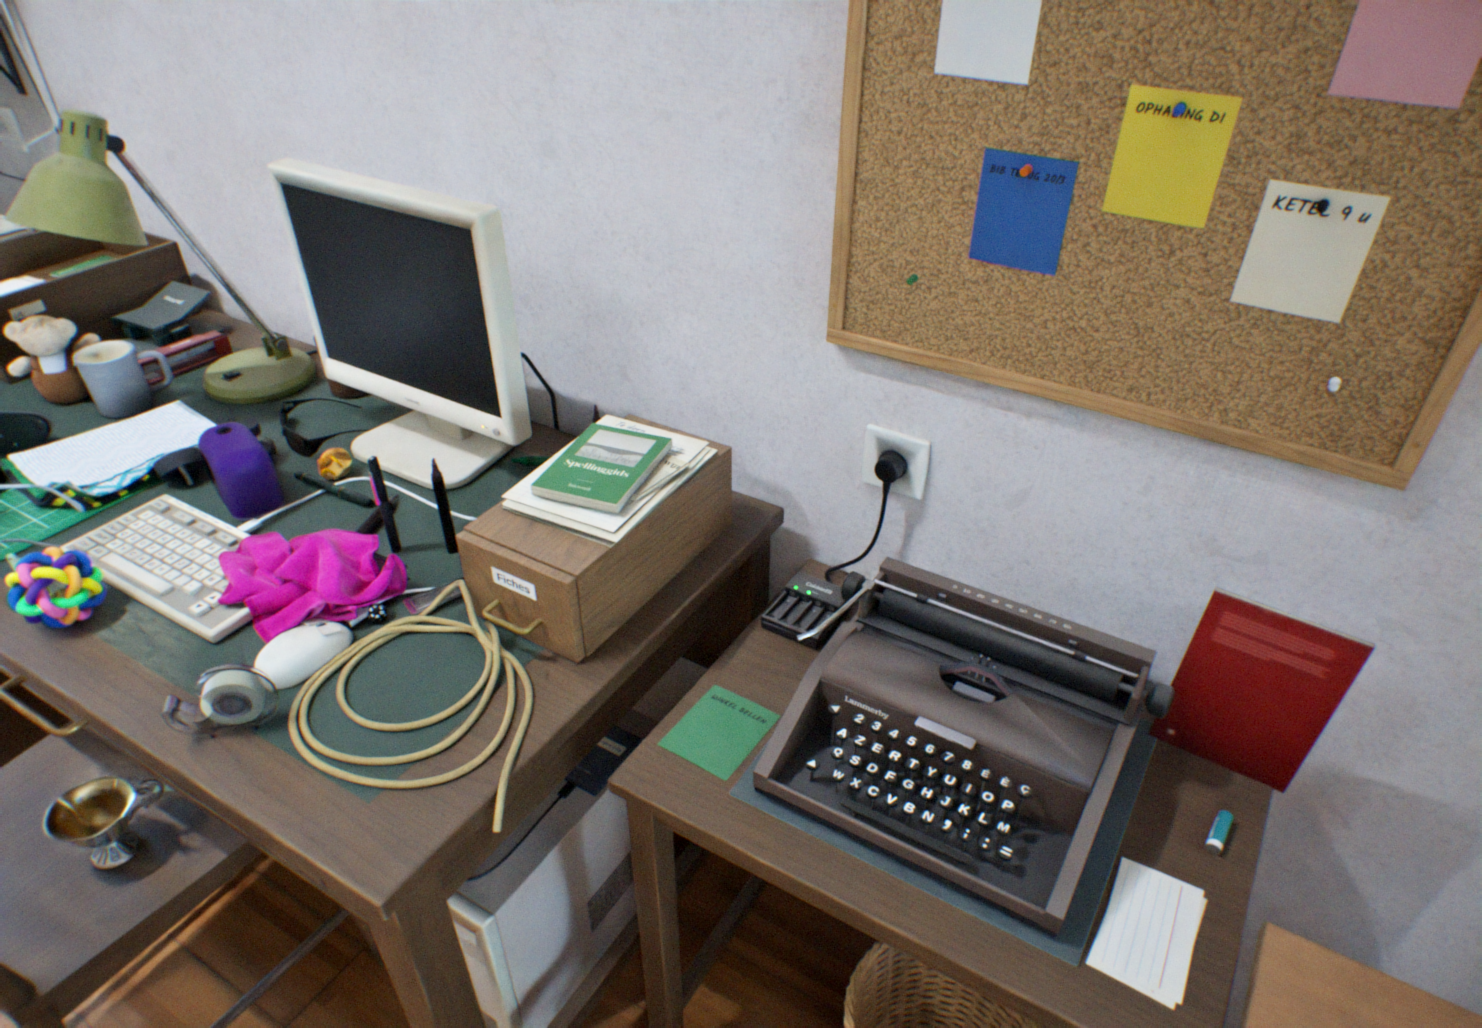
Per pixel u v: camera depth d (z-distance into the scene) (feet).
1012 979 2.757
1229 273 2.865
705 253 3.856
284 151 4.877
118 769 4.246
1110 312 3.106
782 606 3.989
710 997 4.966
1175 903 2.945
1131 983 2.749
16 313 4.993
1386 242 2.624
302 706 3.231
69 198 3.954
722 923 4.697
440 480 3.743
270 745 3.126
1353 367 2.823
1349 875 3.794
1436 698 3.246
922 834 2.980
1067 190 2.978
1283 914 4.067
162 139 5.368
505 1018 4.432
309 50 4.419
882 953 4.255
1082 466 3.480
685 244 3.884
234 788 2.986
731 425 4.259
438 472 3.727
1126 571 3.609
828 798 3.162
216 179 5.298
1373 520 3.054
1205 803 3.262
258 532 4.055
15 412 4.363
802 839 3.129
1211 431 3.115
